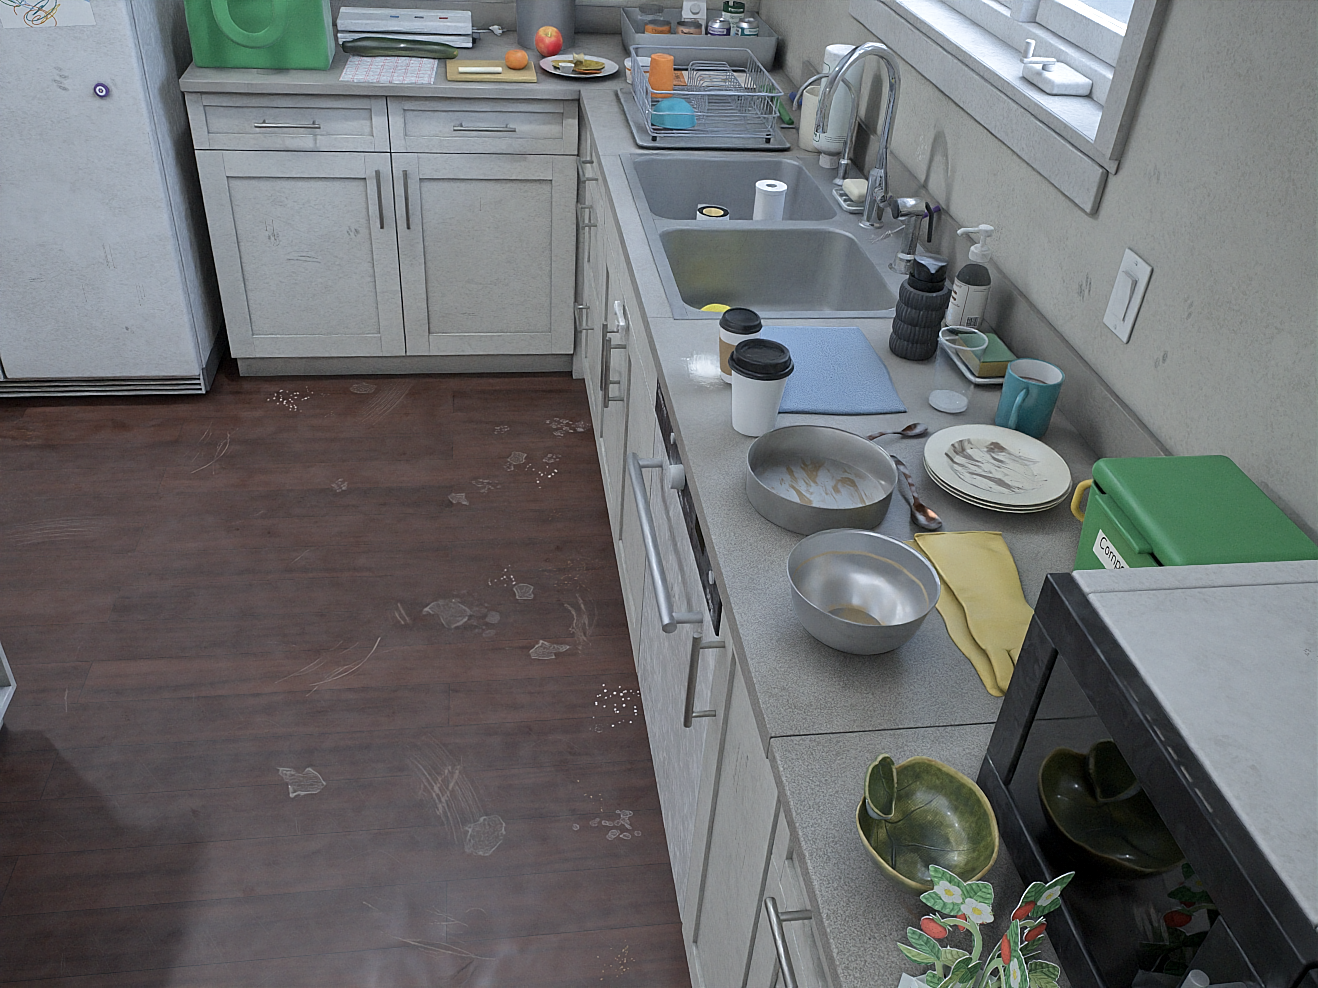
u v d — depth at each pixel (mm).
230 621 2573
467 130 3021
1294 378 1255
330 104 2975
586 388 3539
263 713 2351
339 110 2995
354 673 2462
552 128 3101
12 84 2722
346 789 2203
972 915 840
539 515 2977
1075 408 1694
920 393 1758
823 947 982
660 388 1906
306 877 2036
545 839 2135
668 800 1983
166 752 2251
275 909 1979
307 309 3311
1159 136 1489
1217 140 1373
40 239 2948
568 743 2334
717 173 2627
